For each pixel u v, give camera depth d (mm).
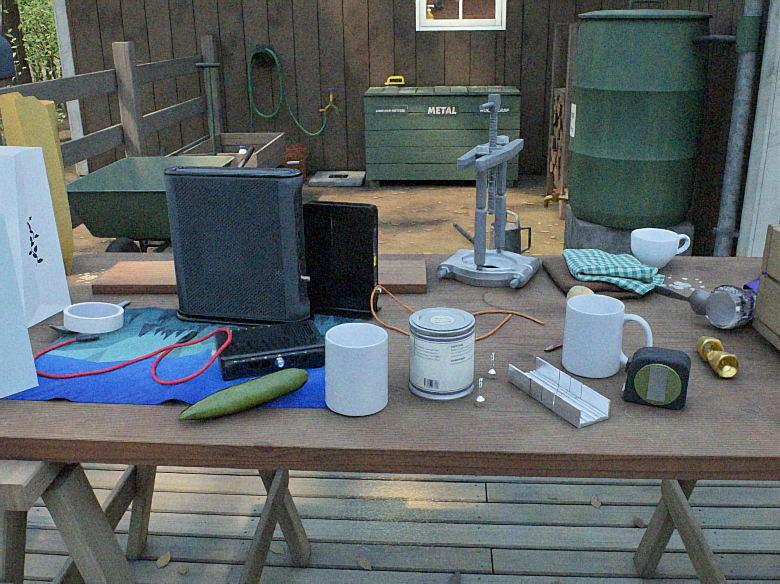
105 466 2222
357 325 979
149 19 5946
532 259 1442
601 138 3121
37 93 3497
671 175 3104
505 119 5556
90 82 4035
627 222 3189
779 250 1063
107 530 1018
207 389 1014
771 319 1089
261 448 883
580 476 865
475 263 1378
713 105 3305
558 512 1986
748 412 932
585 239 3282
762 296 1115
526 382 988
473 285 1393
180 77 6087
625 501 2022
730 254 3022
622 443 872
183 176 1161
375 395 938
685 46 2933
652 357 934
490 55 5857
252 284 1198
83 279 1461
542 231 4556
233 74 6049
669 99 2985
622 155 3088
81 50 6067
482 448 868
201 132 6231
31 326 1237
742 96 2801
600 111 3093
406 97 5554
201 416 925
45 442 903
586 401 956
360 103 6057
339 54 5937
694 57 2968
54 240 1274
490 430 906
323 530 1932
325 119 5976
